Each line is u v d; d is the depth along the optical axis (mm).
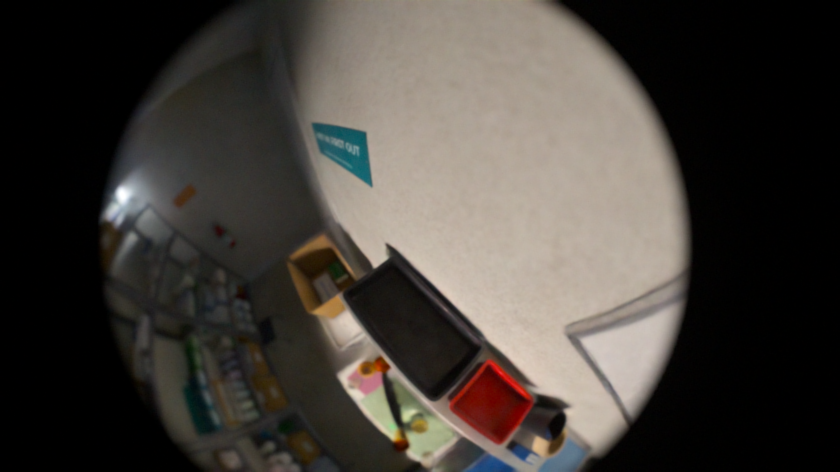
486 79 60
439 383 246
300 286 714
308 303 666
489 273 181
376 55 95
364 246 726
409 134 155
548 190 78
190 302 546
